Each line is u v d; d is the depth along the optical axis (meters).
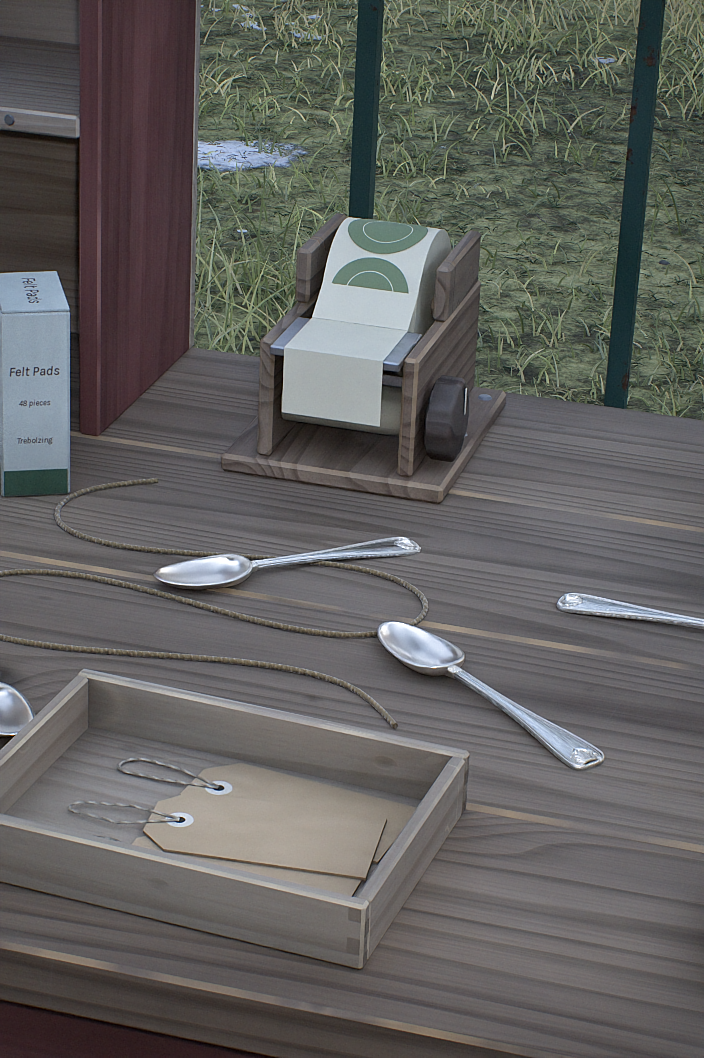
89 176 1.296
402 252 1.327
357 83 1.698
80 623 1.150
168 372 1.448
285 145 5.044
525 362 3.947
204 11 6.099
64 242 1.479
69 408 1.263
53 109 1.296
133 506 1.273
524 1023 0.881
